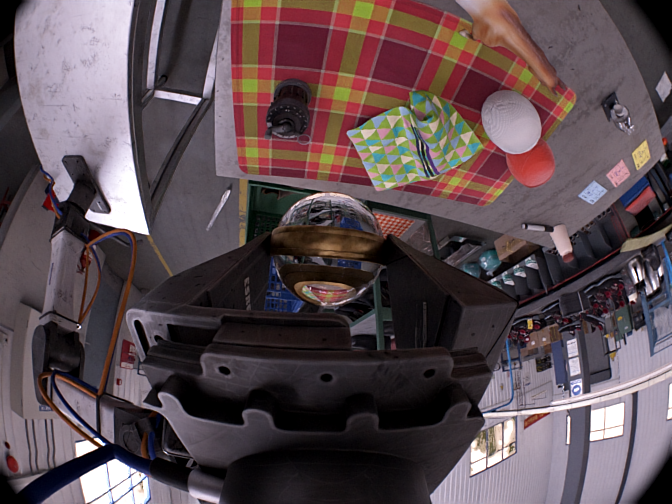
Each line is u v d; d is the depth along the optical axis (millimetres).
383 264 123
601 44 138
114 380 2377
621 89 183
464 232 2029
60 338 235
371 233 114
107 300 2525
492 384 6908
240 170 453
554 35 175
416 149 384
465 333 64
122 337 2765
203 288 69
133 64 238
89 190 396
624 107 191
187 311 57
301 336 53
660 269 809
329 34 244
